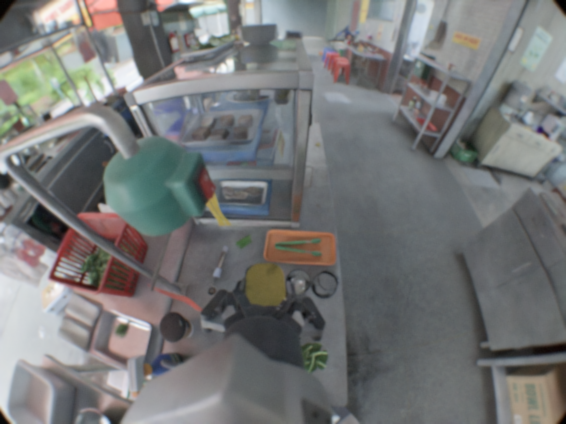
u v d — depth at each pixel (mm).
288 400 73
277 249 706
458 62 1451
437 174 1987
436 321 1070
